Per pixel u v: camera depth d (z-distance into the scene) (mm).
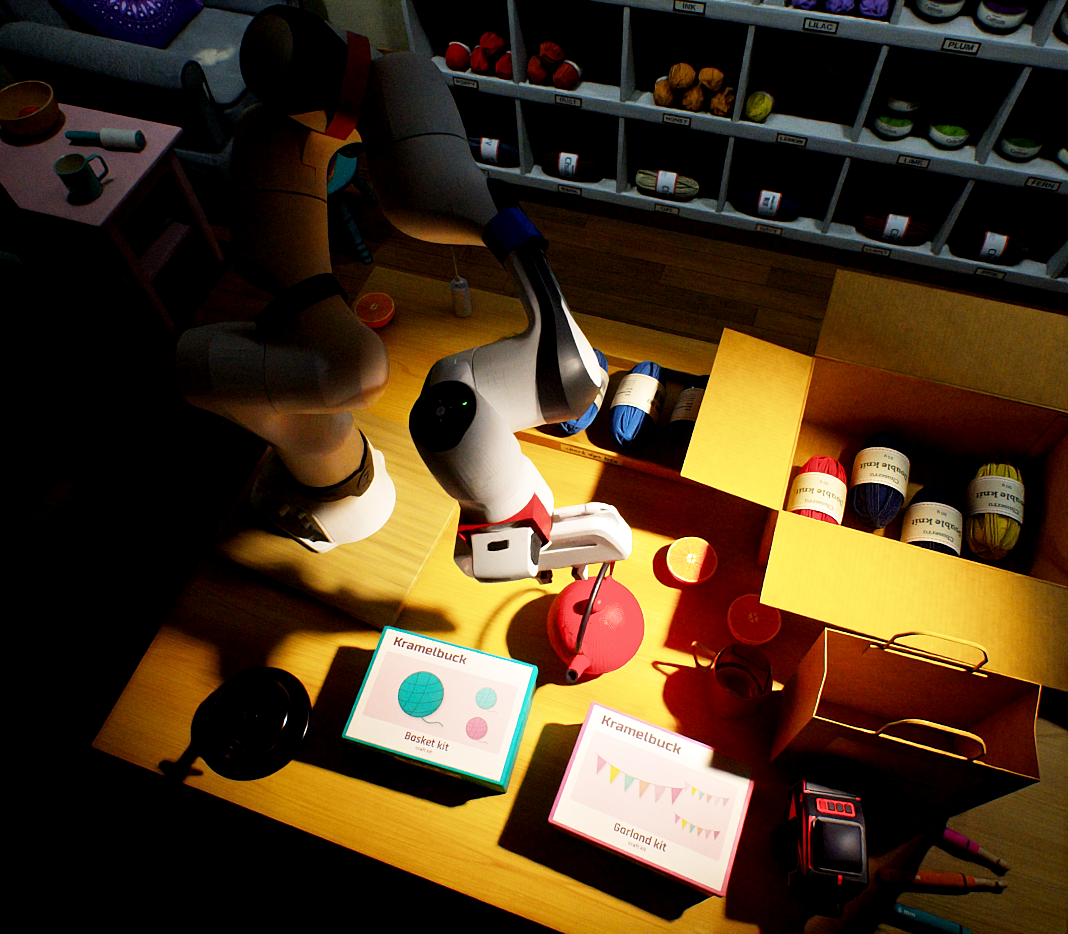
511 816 1051
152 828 1799
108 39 2297
